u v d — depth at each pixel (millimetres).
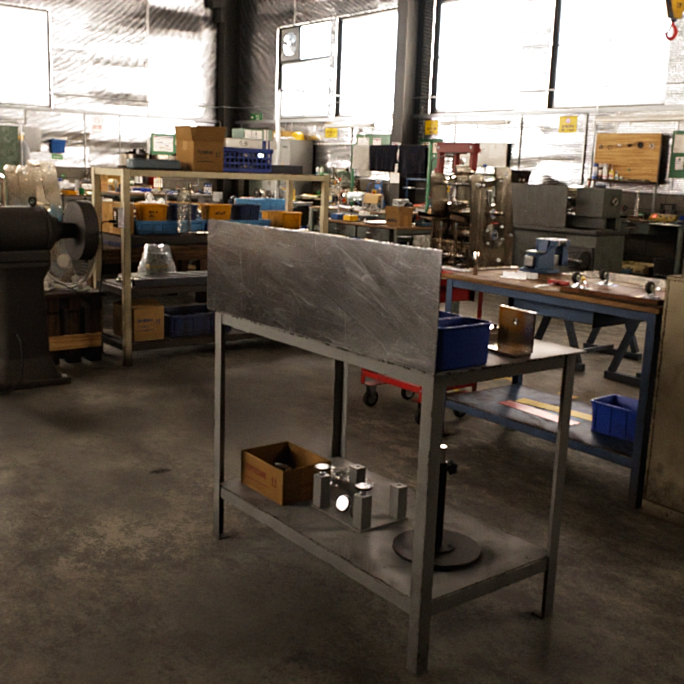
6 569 2868
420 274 2161
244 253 2803
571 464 4136
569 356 2522
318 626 2586
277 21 17123
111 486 3633
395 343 2259
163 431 4402
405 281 2207
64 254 5685
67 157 16718
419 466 2260
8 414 4591
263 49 17593
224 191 18780
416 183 14430
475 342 2251
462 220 5816
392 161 11997
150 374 5572
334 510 2918
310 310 2544
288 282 2620
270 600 2730
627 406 4021
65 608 2634
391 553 2621
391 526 2820
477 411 4278
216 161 5946
